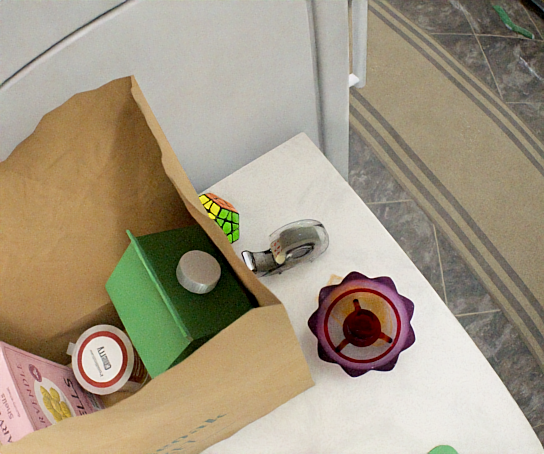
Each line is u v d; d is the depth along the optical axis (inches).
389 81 70.63
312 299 21.49
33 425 13.15
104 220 15.00
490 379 18.70
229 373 9.52
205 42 18.79
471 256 57.33
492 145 63.54
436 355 19.58
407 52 72.88
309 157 24.66
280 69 22.70
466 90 68.19
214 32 18.61
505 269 55.88
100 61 16.55
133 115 12.22
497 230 58.18
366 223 22.67
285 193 23.96
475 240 58.11
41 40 14.14
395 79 70.68
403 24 75.87
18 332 16.78
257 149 27.07
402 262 21.60
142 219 15.97
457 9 76.69
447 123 66.04
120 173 13.71
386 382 19.44
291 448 18.81
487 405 18.23
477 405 18.32
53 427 7.55
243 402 14.63
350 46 74.86
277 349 10.31
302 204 23.57
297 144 25.10
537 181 60.15
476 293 55.41
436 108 67.43
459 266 57.20
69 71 16.03
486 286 55.37
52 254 14.86
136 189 14.58
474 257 57.21
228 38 19.29
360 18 24.74
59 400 16.31
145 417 9.67
